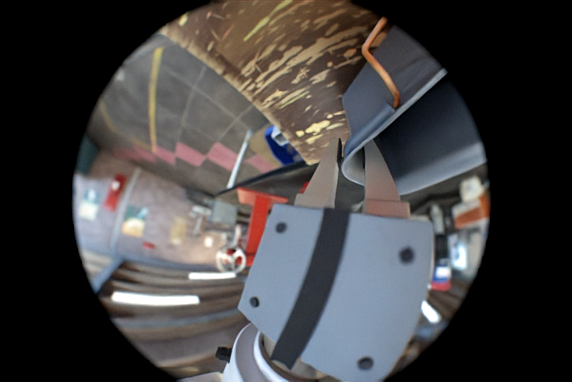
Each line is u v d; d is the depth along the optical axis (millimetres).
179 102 664
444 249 244
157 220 2334
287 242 56
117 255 1151
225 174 2059
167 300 1061
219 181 2404
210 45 61
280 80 119
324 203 74
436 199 276
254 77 115
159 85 439
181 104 689
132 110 530
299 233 55
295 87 127
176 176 2353
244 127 1027
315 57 82
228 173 2011
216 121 943
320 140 222
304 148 254
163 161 1672
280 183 468
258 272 56
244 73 108
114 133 688
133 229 1706
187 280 2148
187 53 299
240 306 51
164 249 2352
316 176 91
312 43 65
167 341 478
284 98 147
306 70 101
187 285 2104
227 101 742
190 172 2091
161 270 1984
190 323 824
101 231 907
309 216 56
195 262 3048
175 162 1712
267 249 60
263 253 61
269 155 1174
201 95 651
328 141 220
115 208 1326
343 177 356
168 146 1261
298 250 51
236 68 100
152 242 2102
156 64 267
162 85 451
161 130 944
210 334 956
